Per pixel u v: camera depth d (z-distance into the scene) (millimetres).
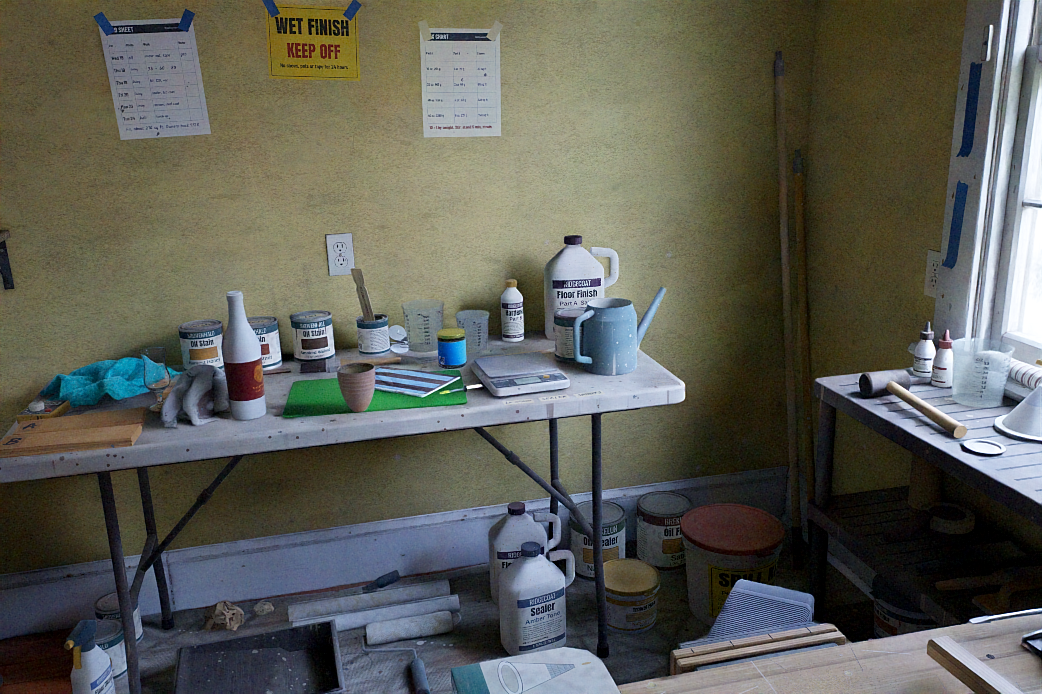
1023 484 1605
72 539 2555
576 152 2603
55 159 2296
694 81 2630
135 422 2013
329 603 2592
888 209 2421
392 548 2767
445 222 2567
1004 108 2011
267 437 1951
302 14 2339
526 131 2554
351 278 2546
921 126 2268
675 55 2597
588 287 2509
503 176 2571
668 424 2906
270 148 2407
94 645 2154
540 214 2626
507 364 2250
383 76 2426
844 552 2746
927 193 2268
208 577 2654
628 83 2586
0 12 2189
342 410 2059
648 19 2553
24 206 2308
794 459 2728
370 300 2575
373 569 2771
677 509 2758
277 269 2492
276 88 2372
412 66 2437
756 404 2963
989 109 2021
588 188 2639
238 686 2250
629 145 2635
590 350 2251
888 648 1065
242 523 2658
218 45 2314
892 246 2419
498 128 2531
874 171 2465
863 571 2658
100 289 2400
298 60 2365
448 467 2765
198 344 2340
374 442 2688
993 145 2043
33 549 2537
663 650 2396
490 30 2457
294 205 2459
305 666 2372
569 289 2505
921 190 2289
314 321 2395
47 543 2541
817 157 2724
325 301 2546
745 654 1063
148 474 2556
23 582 2527
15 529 2511
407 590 2641
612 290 2740
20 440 1906
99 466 1884
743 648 1072
